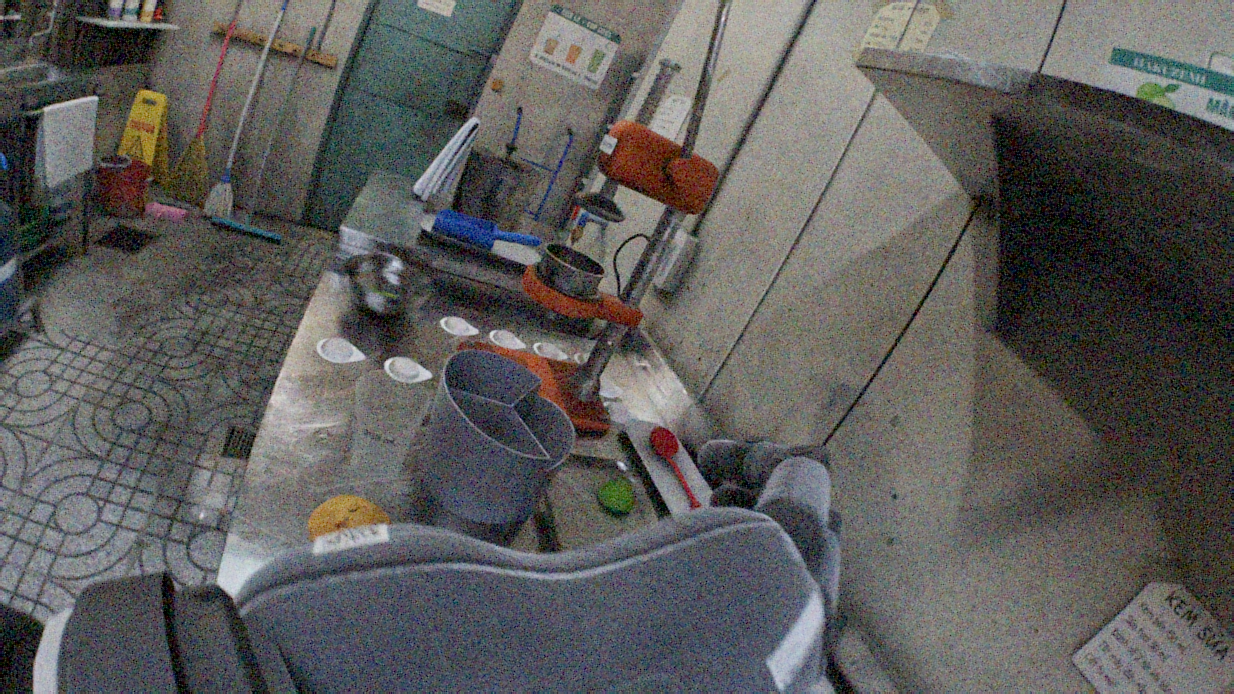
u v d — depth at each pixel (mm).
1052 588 279
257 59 2037
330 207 2657
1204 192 127
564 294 589
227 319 1587
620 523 525
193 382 1243
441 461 372
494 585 55
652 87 533
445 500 381
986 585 336
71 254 1268
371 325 647
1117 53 163
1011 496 347
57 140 886
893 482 467
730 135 900
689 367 843
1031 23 388
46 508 609
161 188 2083
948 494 406
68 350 974
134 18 1326
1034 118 215
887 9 596
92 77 1013
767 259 740
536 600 56
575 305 590
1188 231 163
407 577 51
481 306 916
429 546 57
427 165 2758
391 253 801
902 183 545
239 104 2114
